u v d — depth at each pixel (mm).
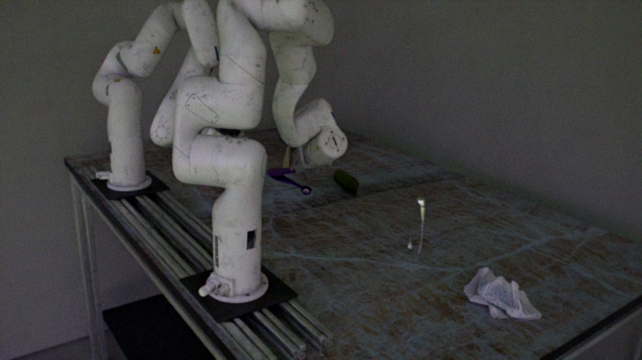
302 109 1304
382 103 2493
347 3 2568
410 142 2391
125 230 1417
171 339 2041
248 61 966
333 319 1091
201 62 1517
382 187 1798
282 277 1232
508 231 1525
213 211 1036
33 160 2047
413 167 2007
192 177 998
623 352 1761
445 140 2226
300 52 1153
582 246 1459
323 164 1382
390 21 2360
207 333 1062
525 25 1845
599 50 1658
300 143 1293
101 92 1507
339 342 1023
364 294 1183
